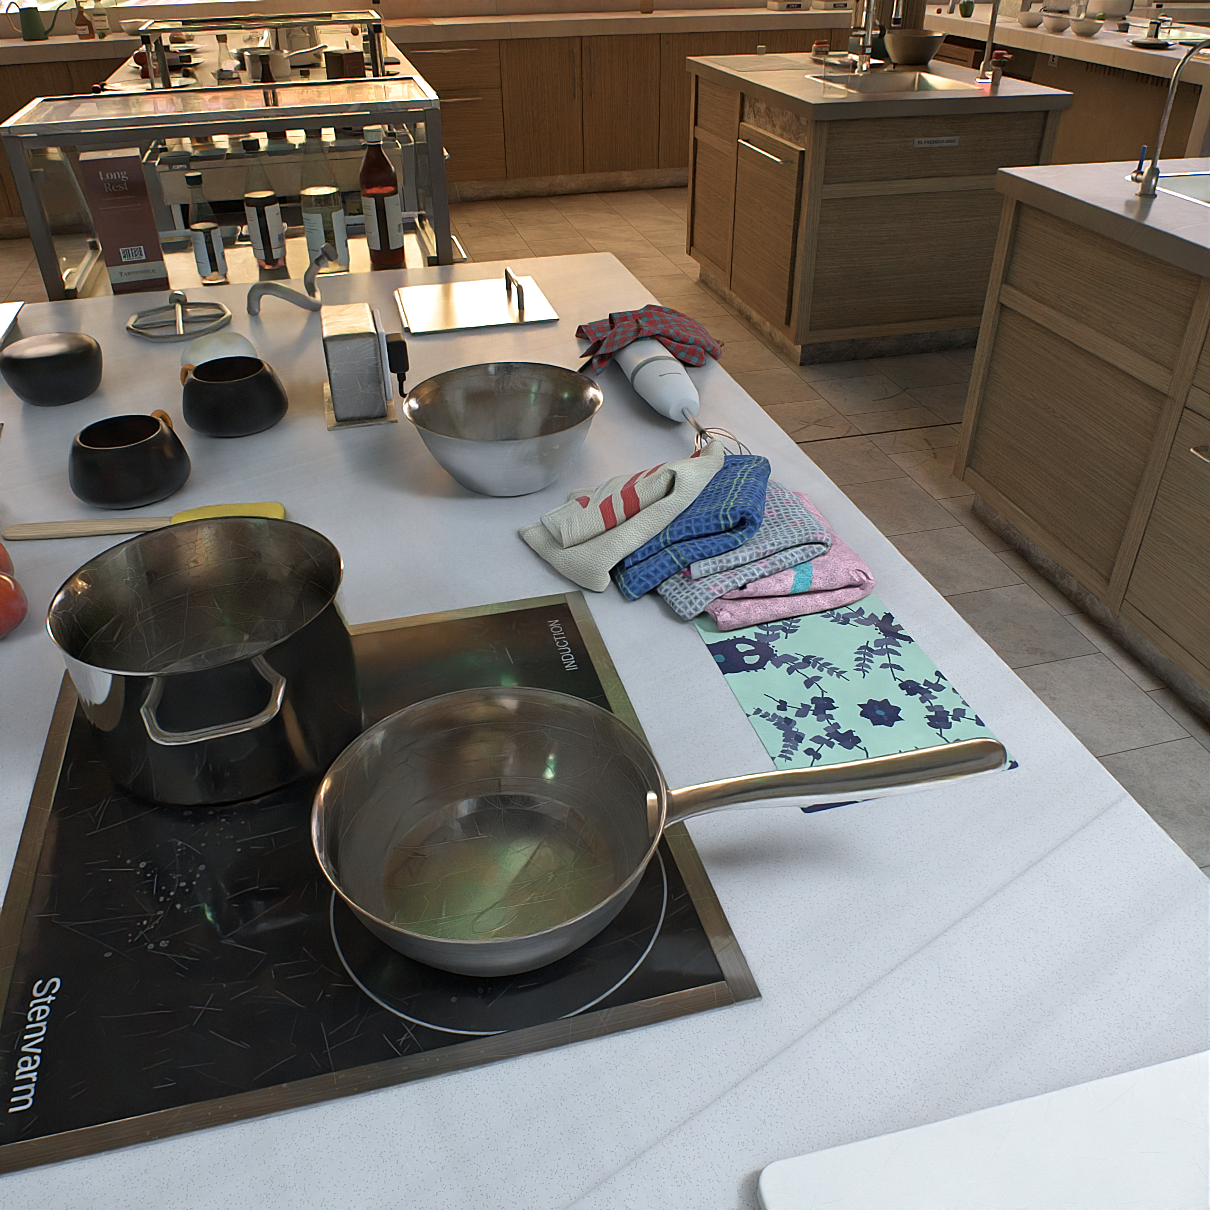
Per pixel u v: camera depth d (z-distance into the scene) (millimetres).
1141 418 2150
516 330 1455
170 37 4652
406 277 1668
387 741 648
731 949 592
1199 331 1947
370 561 949
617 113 5830
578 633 848
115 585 741
